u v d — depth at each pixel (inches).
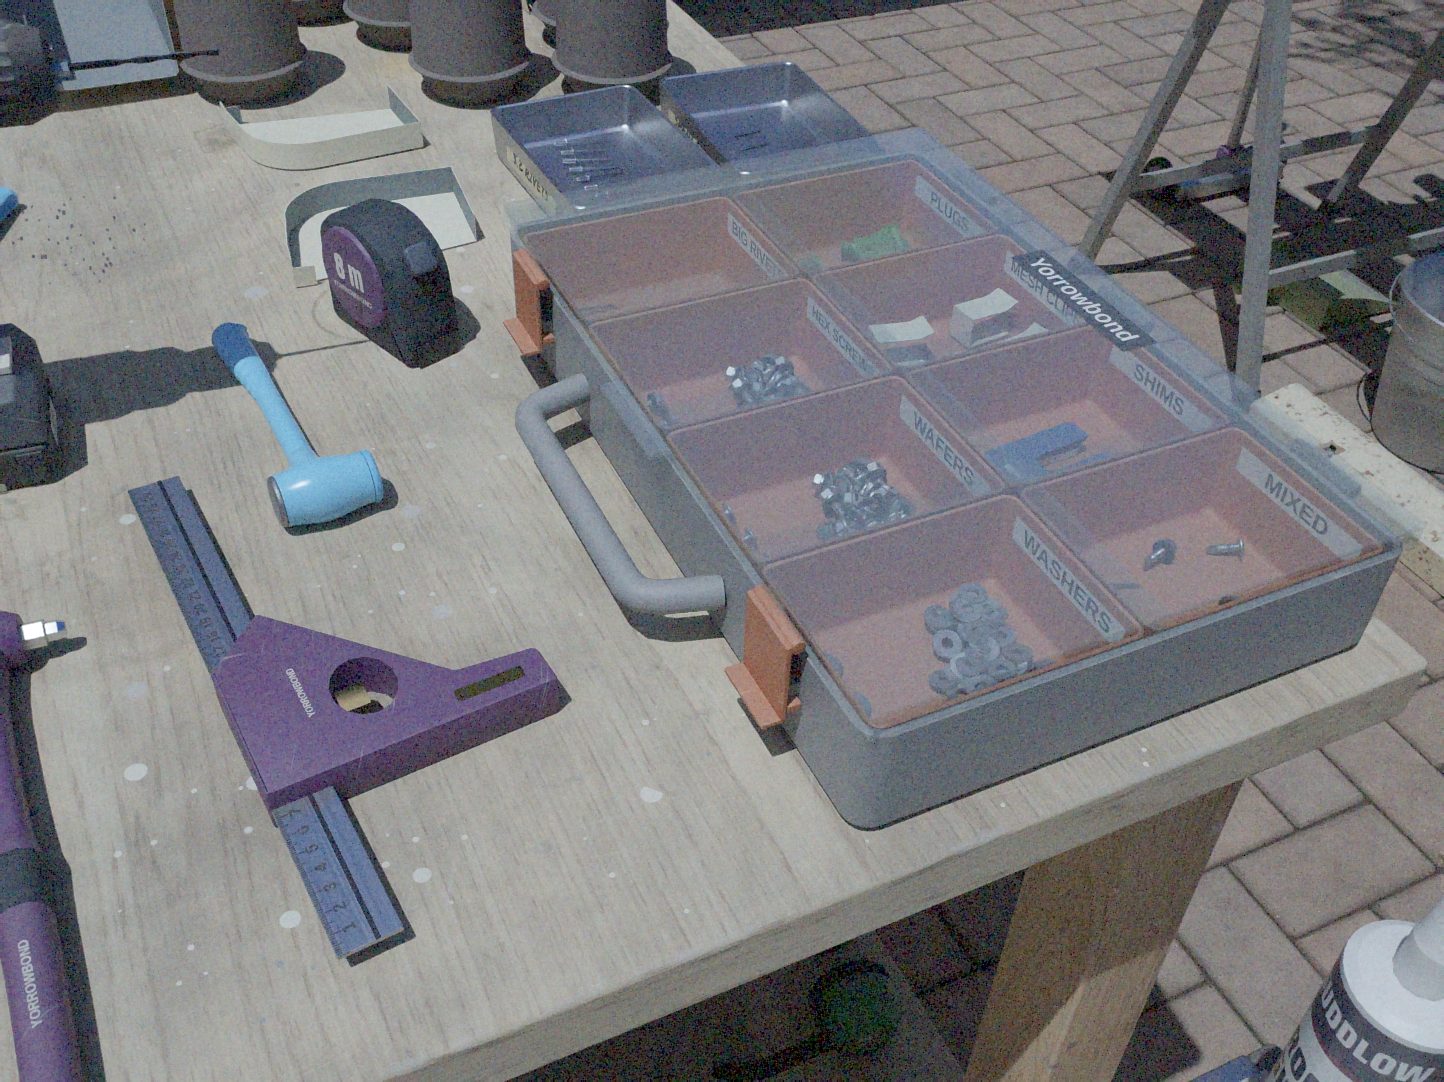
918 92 126.90
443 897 20.93
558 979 19.98
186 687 23.87
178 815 21.87
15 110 23.84
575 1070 35.40
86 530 26.78
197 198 36.66
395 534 27.01
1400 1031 18.46
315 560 26.38
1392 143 122.45
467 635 25.05
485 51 40.13
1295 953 60.75
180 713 23.44
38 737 22.94
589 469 28.74
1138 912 31.91
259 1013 19.41
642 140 39.66
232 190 37.05
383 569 26.26
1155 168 111.65
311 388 30.50
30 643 23.78
